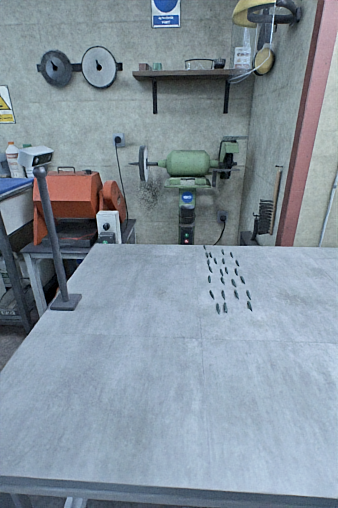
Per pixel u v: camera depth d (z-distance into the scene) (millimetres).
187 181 1494
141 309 666
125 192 1842
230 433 399
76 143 1723
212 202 1839
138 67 1531
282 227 1056
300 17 923
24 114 1667
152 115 1631
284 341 565
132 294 724
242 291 733
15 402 446
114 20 1446
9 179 1642
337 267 848
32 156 495
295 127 954
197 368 505
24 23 1473
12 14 1459
